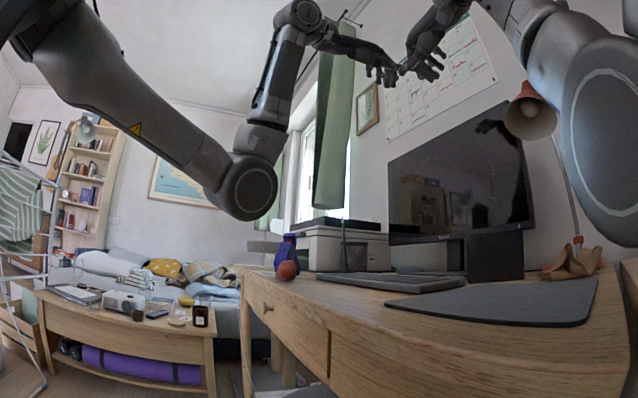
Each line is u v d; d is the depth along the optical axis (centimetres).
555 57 9.9
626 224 5.5
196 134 28.7
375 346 15.0
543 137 38.1
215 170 31.7
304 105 223.0
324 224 79.4
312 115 239.6
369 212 119.5
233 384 102.1
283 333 41.5
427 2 95.8
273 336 131.8
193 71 228.3
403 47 111.3
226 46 199.7
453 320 15.4
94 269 120.3
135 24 143.4
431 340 11.6
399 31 115.6
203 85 254.9
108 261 132.6
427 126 92.4
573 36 7.7
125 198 227.3
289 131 282.1
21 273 103.7
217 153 31.5
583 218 38.4
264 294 57.0
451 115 81.7
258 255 298.0
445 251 76.8
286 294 32.3
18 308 39.6
